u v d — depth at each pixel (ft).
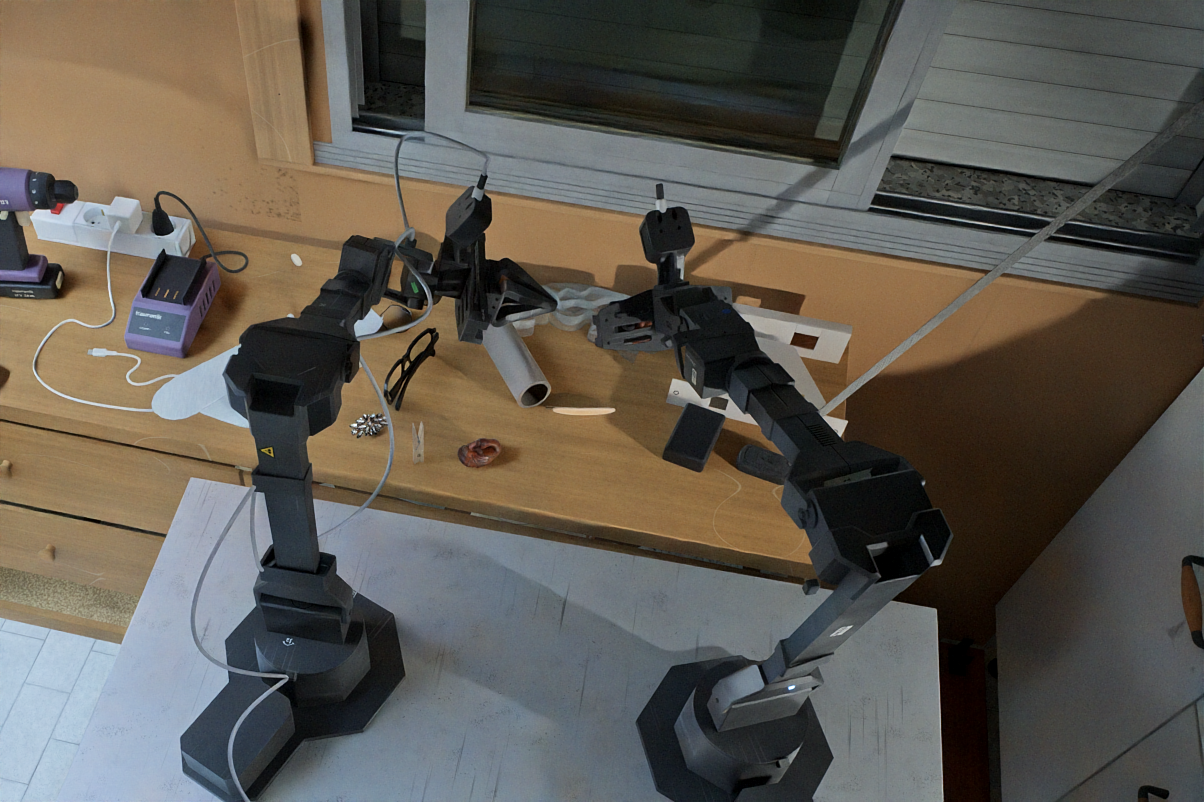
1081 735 5.367
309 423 3.068
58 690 7.006
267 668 3.918
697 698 3.795
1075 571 5.798
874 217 4.746
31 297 5.314
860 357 5.427
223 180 5.451
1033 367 5.227
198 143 5.296
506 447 4.855
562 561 4.417
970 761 6.713
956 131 4.870
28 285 5.265
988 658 7.151
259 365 2.987
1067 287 4.784
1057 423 5.479
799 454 2.888
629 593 4.337
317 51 4.730
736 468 4.797
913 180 4.956
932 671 4.158
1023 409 5.456
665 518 4.654
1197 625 4.410
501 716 4.053
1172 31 4.324
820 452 2.886
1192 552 4.742
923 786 3.914
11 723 6.884
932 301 5.051
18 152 5.618
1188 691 4.555
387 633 4.204
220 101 5.064
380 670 4.119
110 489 5.384
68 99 5.261
